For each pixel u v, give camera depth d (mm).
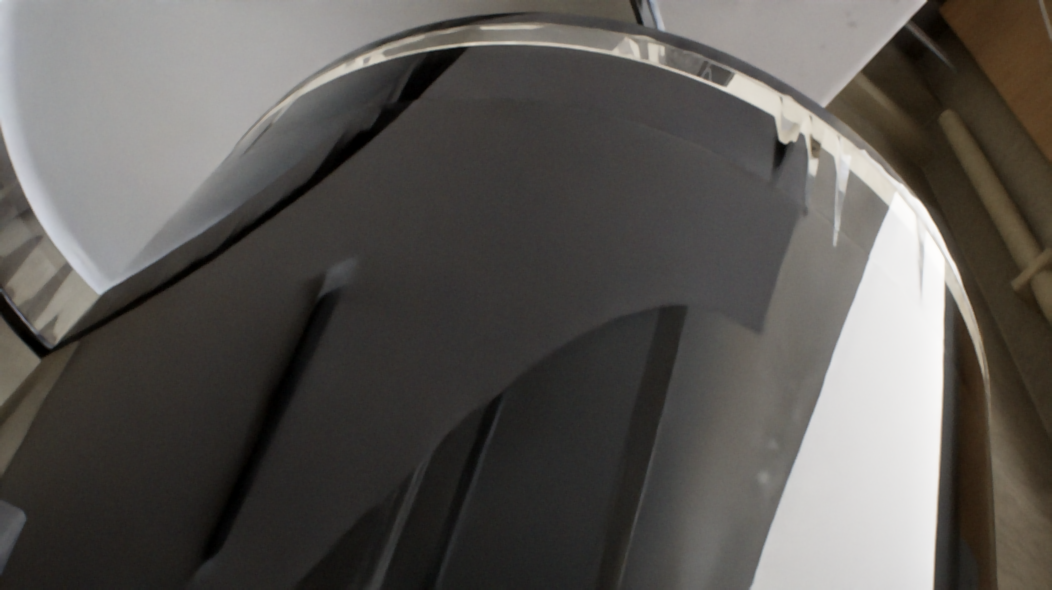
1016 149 952
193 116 177
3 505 62
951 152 1036
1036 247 812
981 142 1004
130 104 177
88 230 184
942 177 1021
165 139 179
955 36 1176
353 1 171
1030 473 634
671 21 254
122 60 175
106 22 174
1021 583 512
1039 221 864
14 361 236
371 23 172
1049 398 736
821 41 253
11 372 233
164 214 182
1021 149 946
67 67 176
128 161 180
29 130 179
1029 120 914
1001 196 883
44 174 181
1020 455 645
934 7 1192
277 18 172
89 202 183
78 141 180
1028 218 878
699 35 254
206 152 179
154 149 179
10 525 61
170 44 174
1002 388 717
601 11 169
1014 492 593
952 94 1103
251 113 177
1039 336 782
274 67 174
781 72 256
